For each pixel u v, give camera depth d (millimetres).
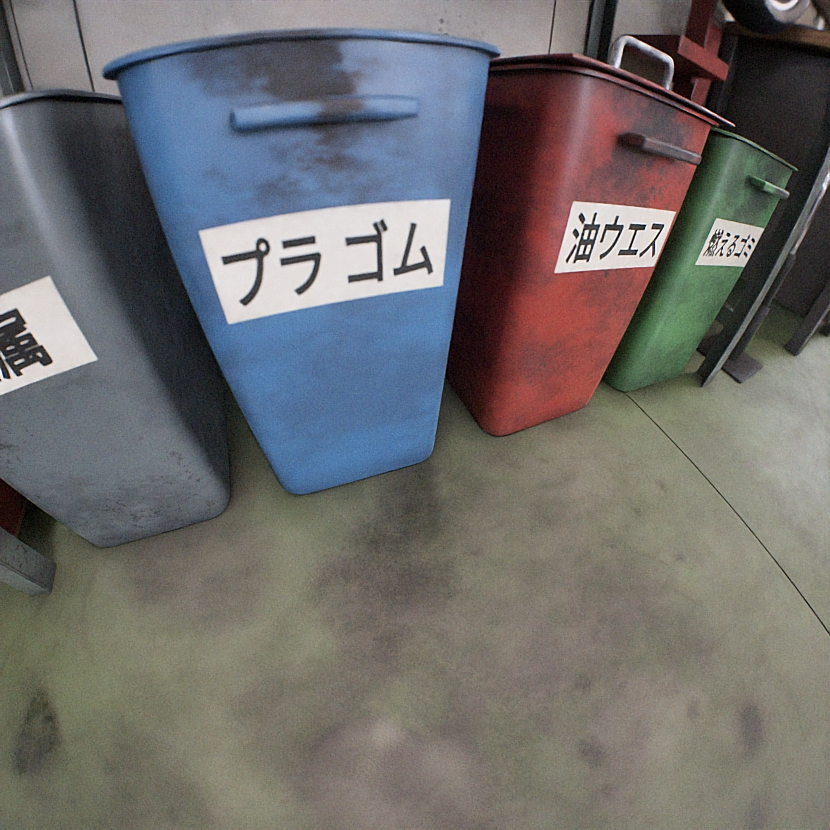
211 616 309
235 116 129
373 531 394
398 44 146
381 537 389
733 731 217
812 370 696
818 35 354
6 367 168
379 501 422
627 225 301
